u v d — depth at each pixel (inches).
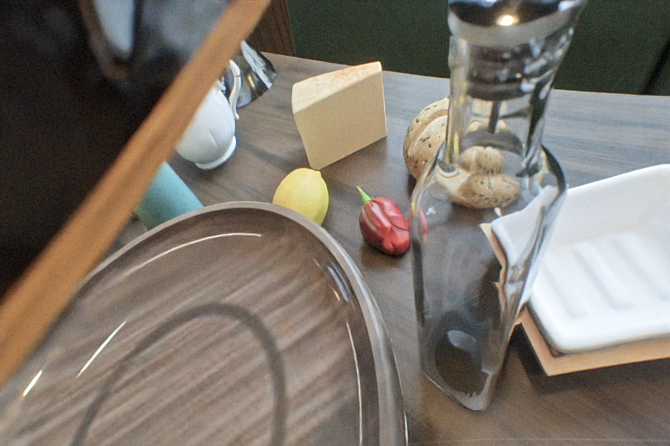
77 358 10.48
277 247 10.74
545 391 8.71
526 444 8.24
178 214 13.23
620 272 8.97
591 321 8.45
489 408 8.77
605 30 19.42
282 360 8.76
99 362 10.25
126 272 11.43
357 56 29.16
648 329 7.21
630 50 19.32
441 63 25.15
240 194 15.87
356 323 8.45
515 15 3.06
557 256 9.53
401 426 6.72
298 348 8.83
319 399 8.00
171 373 9.41
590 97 13.57
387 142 15.23
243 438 7.99
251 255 10.98
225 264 11.09
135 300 11.18
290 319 9.35
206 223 11.58
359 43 28.42
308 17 30.26
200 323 10.06
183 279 11.19
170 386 9.21
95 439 8.99
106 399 9.52
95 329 10.86
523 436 8.33
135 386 9.50
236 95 16.74
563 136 12.87
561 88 21.73
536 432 8.32
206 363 9.29
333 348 8.56
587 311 8.56
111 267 11.17
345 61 30.18
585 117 13.10
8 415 9.76
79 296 10.86
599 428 8.15
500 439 8.39
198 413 8.60
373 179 14.19
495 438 8.42
